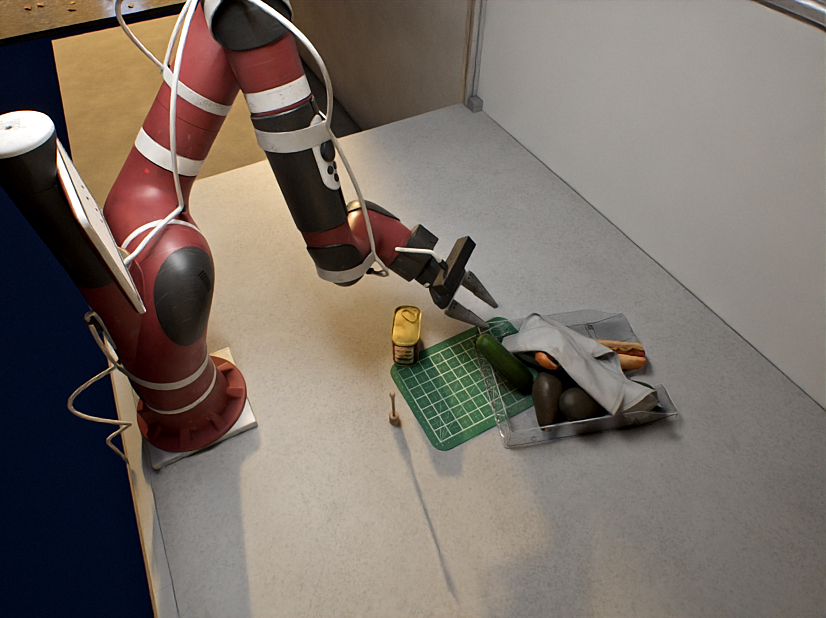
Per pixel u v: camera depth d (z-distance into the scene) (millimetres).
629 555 854
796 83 851
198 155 849
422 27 2035
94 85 3527
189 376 859
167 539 879
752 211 1002
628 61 1133
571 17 1232
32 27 4150
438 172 1512
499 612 805
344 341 1135
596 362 1002
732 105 961
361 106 2980
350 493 925
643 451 968
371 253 871
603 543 867
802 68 835
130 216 802
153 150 817
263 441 989
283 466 958
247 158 2971
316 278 1253
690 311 1176
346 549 866
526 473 944
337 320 1172
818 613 798
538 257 1289
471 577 837
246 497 922
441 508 906
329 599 819
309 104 694
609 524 886
